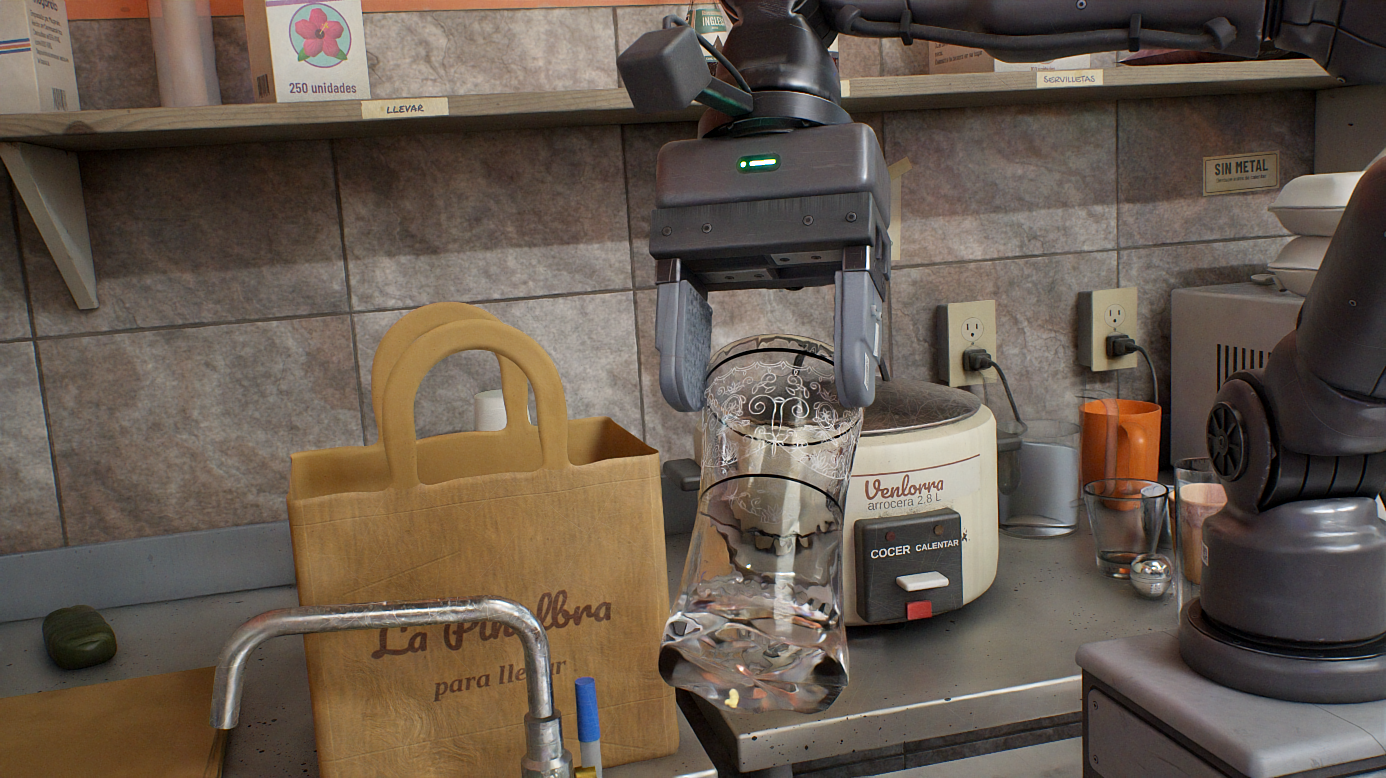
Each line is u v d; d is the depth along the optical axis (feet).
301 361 4.791
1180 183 5.656
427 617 2.577
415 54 4.727
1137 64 5.212
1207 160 5.670
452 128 4.509
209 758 3.157
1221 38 1.505
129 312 4.608
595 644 3.066
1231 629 2.322
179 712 3.453
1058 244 5.545
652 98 1.436
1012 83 4.400
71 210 4.293
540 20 4.826
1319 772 2.063
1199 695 2.254
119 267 4.576
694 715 5.440
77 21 4.419
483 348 2.874
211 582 4.770
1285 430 2.147
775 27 1.700
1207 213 5.715
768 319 5.250
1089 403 5.346
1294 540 2.200
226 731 3.444
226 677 2.491
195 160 4.587
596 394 5.109
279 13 3.859
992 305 5.343
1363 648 2.226
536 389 2.927
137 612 4.623
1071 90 4.587
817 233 1.585
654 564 3.078
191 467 4.747
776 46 1.692
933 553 3.776
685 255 1.656
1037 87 4.424
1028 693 3.473
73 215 4.314
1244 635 2.293
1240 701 2.218
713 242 1.630
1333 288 1.883
